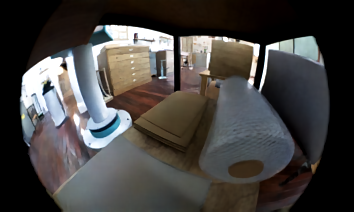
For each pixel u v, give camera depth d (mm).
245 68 498
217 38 518
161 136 299
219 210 94
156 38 2577
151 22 289
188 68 3766
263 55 283
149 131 321
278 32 86
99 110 516
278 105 309
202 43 4631
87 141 451
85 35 84
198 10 190
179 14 234
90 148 427
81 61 300
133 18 210
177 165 235
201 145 298
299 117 133
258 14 83
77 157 330
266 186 173
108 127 547
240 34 306
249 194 102
